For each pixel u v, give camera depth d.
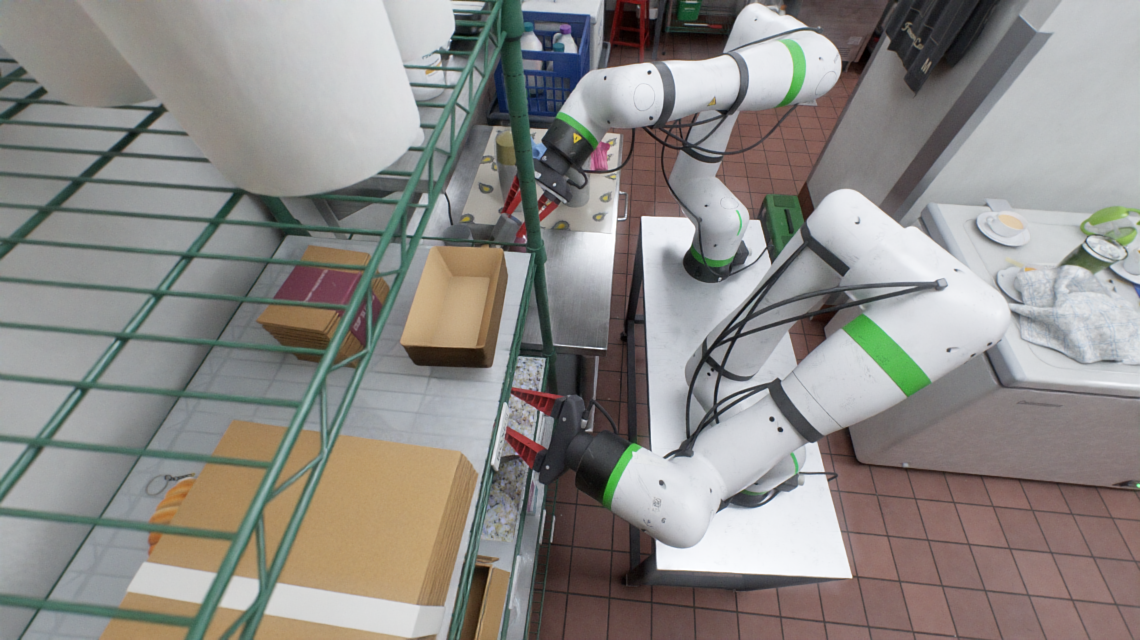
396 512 0.430
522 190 0.644
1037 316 1.172
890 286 0.546
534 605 1.558
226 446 0.465
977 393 1.237
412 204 0.282
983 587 1.599
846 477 1.813
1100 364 1.142
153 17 0.189
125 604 0.386
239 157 0.249
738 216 1.168
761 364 0.861
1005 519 1.728
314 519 0.426
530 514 1.188
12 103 0.427
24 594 0.467
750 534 0.962
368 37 0.242
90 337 0.508
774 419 0.647
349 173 0.272
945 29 1.474
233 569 0.161
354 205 0.893
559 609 1.552
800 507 0.993
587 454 0.642
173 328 0.604
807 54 0.853
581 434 0.688
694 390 0.948
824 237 0.657
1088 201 1.525
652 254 1.420
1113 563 1.645
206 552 0.409
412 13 0.344
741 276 1.371
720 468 0.672
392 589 0.394
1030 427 1.353
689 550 0.943
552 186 0.897
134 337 0.214
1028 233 1.385
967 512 1.741
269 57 0.211
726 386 0.893
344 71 0.236
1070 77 1.209
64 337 0.483
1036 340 1.176
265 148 0.243
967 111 1.335
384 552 0.410
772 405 0.656
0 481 0.179
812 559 0.935
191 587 0.393
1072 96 1.249
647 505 0.590
